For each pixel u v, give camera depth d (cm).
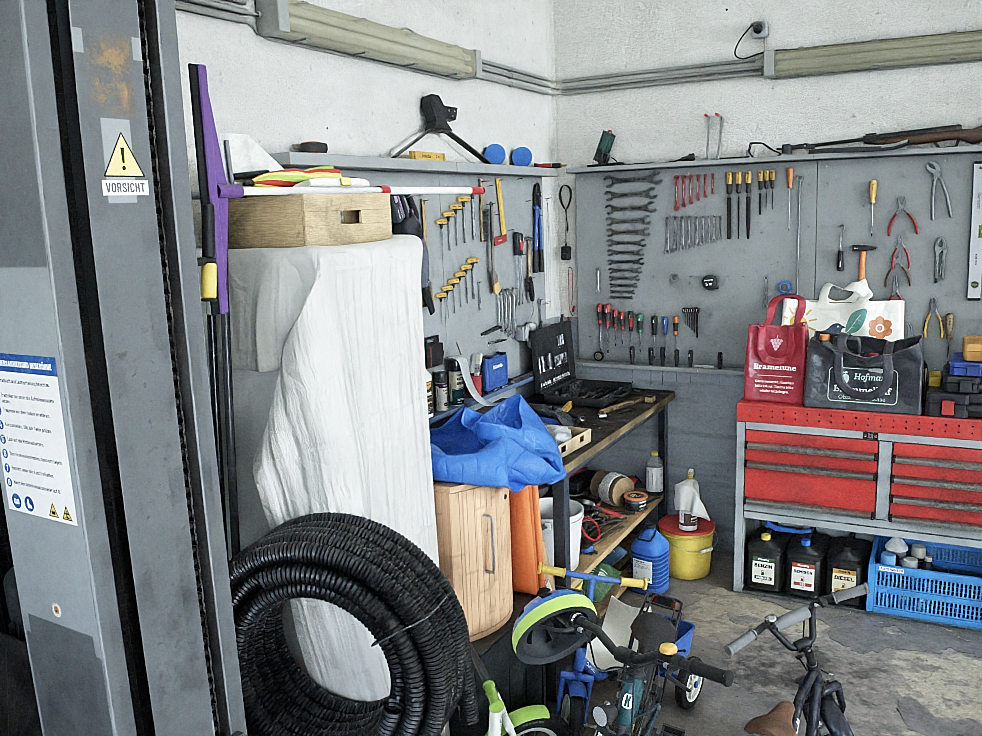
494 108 392.2
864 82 370.2
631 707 195.8
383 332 223.1
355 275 211.1
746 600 385.6
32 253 136.3
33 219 134.6
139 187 148.5
